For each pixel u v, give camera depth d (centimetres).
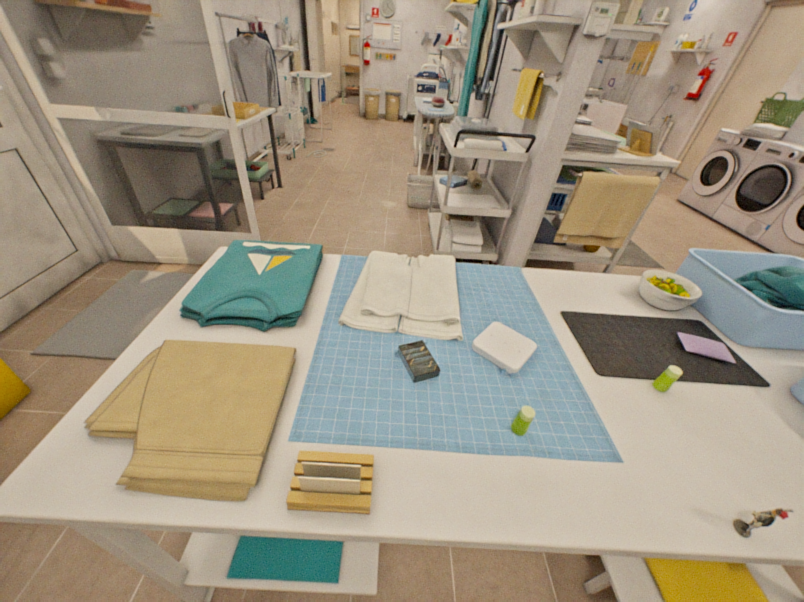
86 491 47.0
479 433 58.1
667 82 541.0
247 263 90.1
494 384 66.9
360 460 50.9
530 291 94.5
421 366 66.4
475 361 71.6
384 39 681.4
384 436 56.5
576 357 74.7
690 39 503.1
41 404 142.4
